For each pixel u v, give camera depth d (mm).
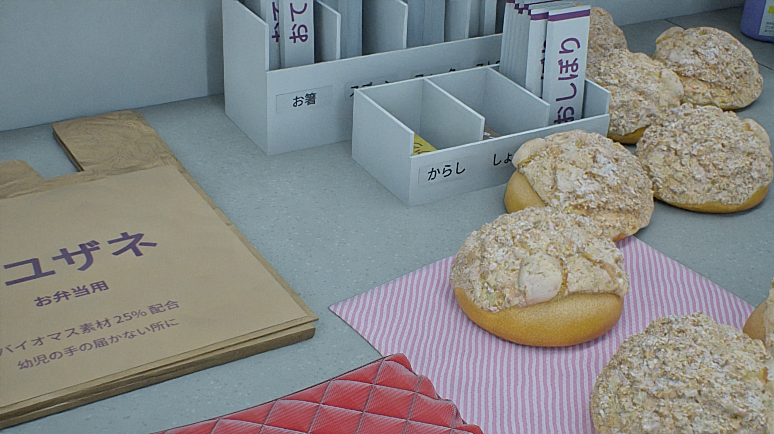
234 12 854
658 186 809
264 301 660
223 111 928
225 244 716
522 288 630
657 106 896
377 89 840
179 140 874
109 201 759
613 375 575
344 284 702
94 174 793
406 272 718
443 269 721
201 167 835
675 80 907
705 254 757
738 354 554
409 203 795
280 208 785
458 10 906
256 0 856
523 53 857
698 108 829
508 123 875
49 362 598
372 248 742
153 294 661
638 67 909
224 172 830
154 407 586
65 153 845
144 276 678
